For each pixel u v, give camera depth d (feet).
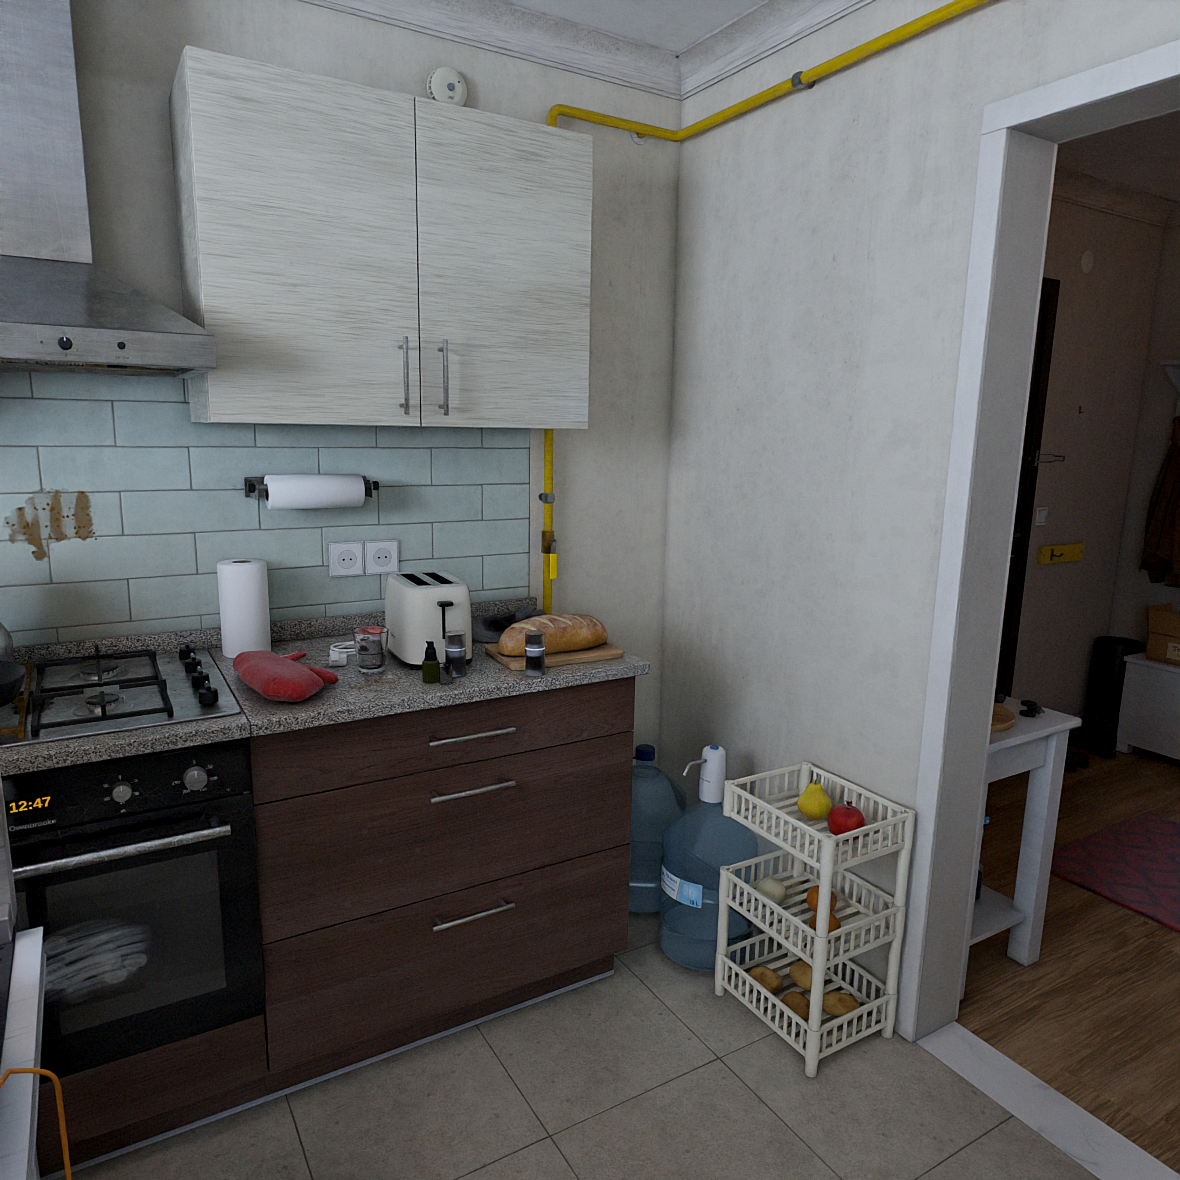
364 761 5.794
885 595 6.688
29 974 3.391
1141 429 13.491
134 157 6.117
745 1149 5.751
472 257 6.406
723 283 8.014
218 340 5.624
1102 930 8.381
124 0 5.929
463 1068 6.426
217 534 6.840
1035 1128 5.970
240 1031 5.676
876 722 6.871
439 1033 6.735
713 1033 6.849
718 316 8.114
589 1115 6.010
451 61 7.133
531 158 6.508
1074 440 12.716
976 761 6.561
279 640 7.166
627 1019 6.993
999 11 5.511
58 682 5.882
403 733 5.905
